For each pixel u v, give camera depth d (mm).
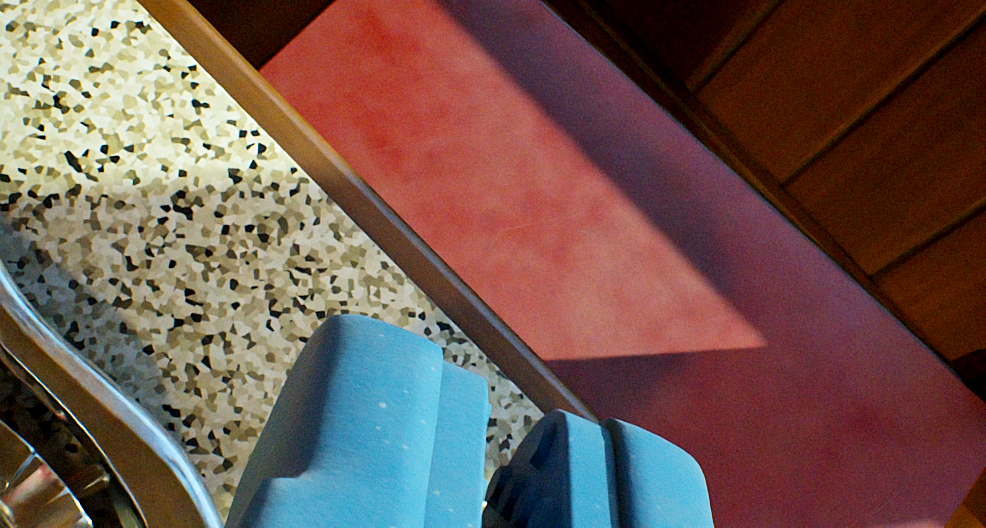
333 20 723
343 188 398
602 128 743
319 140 401
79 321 368
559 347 702
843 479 719
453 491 82
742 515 700
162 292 375
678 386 711
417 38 732
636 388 705
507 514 97
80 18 392
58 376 343
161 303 375
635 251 727
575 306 710
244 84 399
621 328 713
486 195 716
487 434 386
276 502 74
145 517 336
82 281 371
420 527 77
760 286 739
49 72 385
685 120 1182
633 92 754
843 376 736
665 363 713
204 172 388
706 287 731
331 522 74
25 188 374
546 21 754
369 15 729
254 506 73
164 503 338
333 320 94
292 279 385
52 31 389
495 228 712
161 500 338
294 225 390
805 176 1149
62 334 366
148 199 382
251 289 382
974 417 748
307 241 389
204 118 392
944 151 1023
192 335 374
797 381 728
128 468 339
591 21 1185
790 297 742
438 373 91
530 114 735
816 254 753
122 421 342
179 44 398
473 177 717
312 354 91
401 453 82
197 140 390
